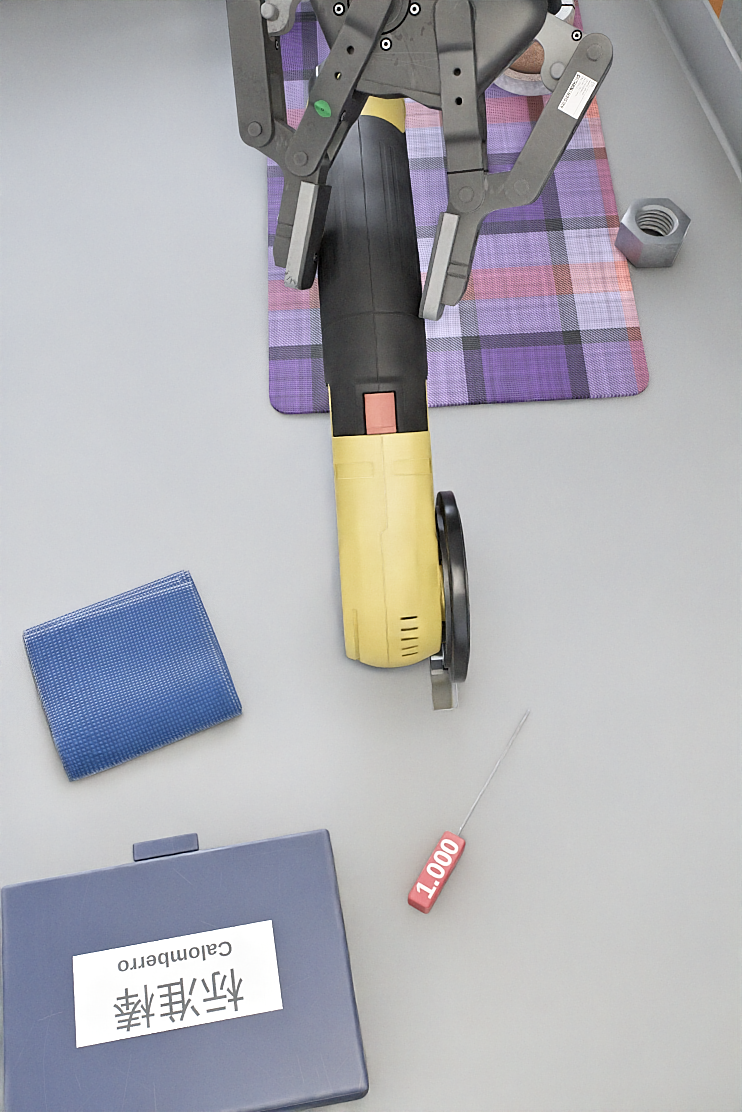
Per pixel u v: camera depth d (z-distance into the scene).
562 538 0.540
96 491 0.559
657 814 0.478
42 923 0.443
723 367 0.583
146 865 0.452
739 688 0.503
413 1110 0.430
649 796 0.482
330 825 0.480
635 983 0.448
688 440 0.563
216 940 0.438
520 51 0.432
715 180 0.641
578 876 0.467
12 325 0.608
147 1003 0.429
